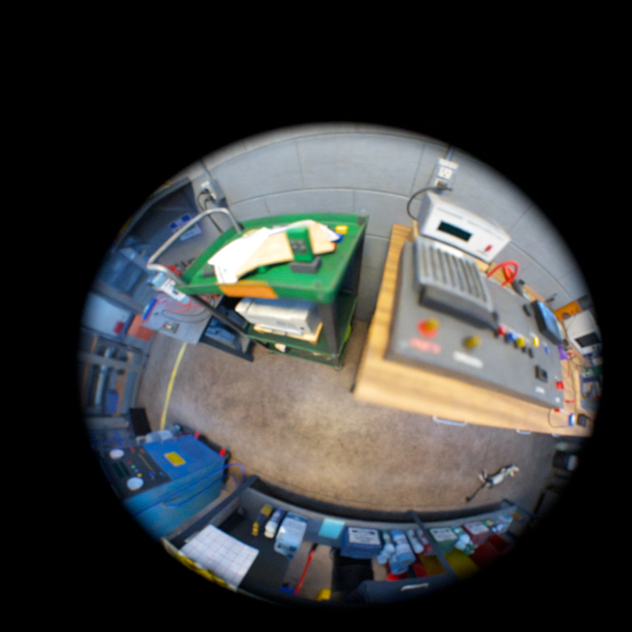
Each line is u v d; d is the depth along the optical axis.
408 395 0.230
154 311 0.698
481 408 0.216
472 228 0.158
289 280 0.296
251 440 1.033
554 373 0.163
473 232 0.166
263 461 0.988
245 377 1.164
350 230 0.352
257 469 0.968
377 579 0.535
